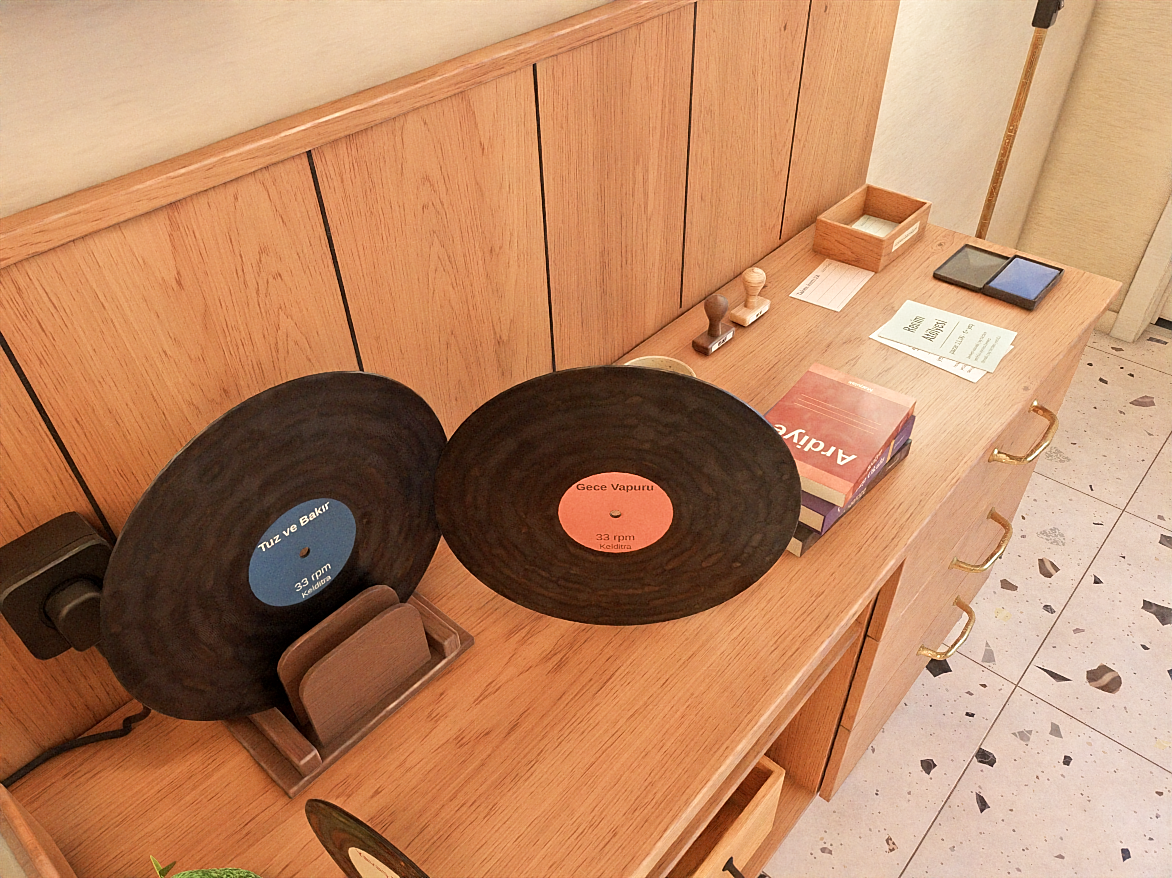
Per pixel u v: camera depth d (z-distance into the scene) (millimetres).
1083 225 2383
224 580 624
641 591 782
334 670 686
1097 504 1985
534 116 843
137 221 603
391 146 734
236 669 671
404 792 701
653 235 1081
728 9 999
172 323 655
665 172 1043
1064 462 2091
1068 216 2397
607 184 971
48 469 631
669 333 1177
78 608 619
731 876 1214
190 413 699
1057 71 2109
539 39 799
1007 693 1629
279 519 638
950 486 942
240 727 736
